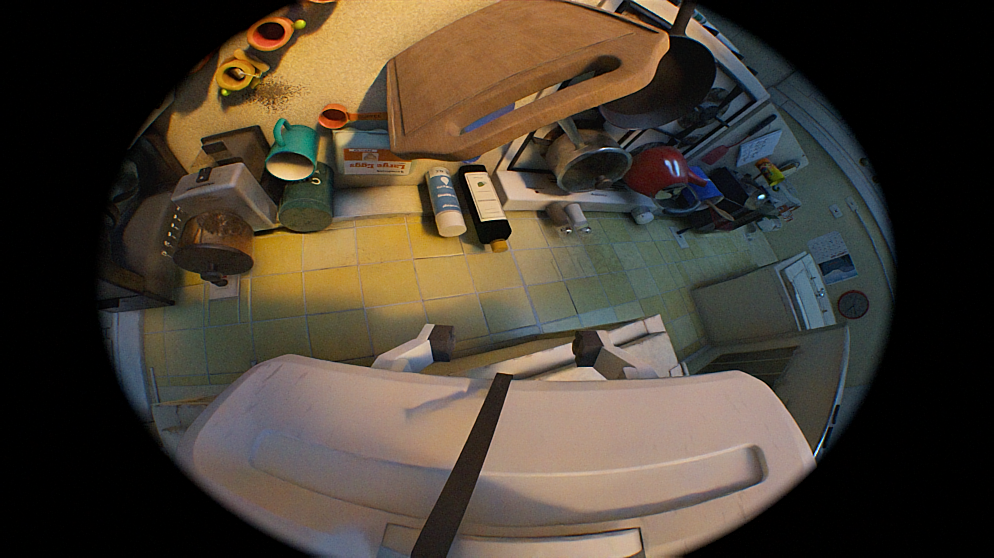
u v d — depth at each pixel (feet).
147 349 0.816
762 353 1.476
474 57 0.507
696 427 0.179
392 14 0.553
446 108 0.500
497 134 0.423
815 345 1.112
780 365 1.131
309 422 0.182
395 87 0.675
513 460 0.166
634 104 1.297
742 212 2.431
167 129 0.578
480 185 1.722
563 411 0.218
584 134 1.498
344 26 0.545
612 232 2.473
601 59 0.350
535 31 0.428
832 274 3.255
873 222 2.132
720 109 1.327
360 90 0.939
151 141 0.517
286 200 1.171
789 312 1.552
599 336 0.389
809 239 3.679
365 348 1.379
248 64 0.499
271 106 0.824
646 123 1.399
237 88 0.573
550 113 0.386
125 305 0.601
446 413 0.214
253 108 0.783
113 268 0.429
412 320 1.537
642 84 0.327
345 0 0.407
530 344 1.436
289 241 1.470
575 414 0.214
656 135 1.800
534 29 0.432
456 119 0.486
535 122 0.405
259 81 0.616
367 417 0.200
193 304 1.079
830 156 2.600
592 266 2.190
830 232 3.167
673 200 3.108
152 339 0.860
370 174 1.383
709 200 2.442
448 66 0.550
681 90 1.144
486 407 0.210
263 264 1.354
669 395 0.226
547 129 1.615
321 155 1.305
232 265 0.870
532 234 2.120
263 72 0.613
